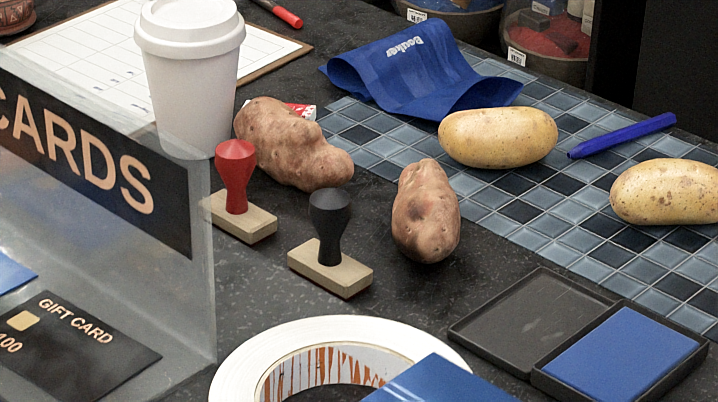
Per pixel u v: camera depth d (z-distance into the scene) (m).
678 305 1.037
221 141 1.201
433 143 1.232
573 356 0.964
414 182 1.074
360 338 0.682
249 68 1.338
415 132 1.247
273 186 1.170
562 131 1.254
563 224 1.126
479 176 1.186
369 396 0.513
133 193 0.685
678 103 2.542
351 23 1.438
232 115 1.206
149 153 0.662
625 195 1.098
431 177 1.071
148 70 1.163
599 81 2.792
